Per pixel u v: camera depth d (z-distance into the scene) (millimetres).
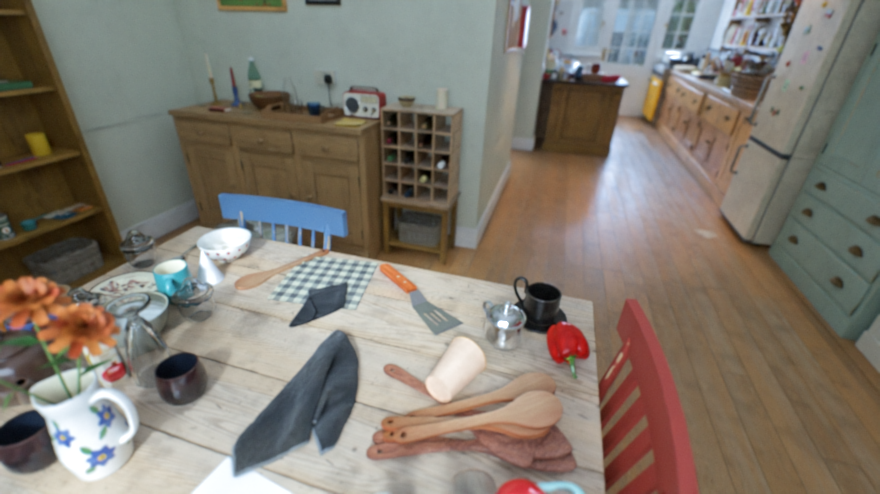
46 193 2209
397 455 681
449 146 2460
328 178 2479
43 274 2127
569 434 742
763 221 2929
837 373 1918
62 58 2205
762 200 2871
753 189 3006
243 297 1081
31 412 672
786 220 2813
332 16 2482
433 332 960
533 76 4843
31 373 741
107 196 2552
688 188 4123
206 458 684
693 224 3358
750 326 2209
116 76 2485
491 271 2636
